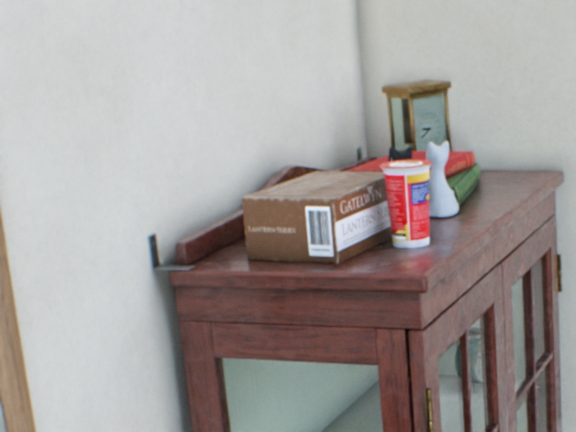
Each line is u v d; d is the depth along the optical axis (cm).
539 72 215.4
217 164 176.5
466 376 173.2
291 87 198.2
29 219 135.5
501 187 203.9
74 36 140.7
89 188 146.4
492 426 188.4
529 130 219.5
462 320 168.7
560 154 219.2
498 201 192.1
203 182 173.0
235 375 178.4
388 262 156.6
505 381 191.8
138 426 160.4
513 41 214.9
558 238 224.6
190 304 162.6
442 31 218.4
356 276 152.0
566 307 228.5
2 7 127.5
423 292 150.0
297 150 202.0
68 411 145.1
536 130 219.1
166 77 161.4
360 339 156.2
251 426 184.2
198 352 164.7
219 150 176.8
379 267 154.3
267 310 159.2
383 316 154.1
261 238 161.1
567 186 220.8
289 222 158.5
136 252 157.5
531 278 204.6
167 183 163.7
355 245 161.1
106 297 151.5
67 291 143.5
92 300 148.6
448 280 161.9
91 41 144.2
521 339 233.5
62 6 137.9
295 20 197.8
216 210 177.2
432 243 165.7
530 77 216.2
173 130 164.2
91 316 148.6
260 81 187.6
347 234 158.8
